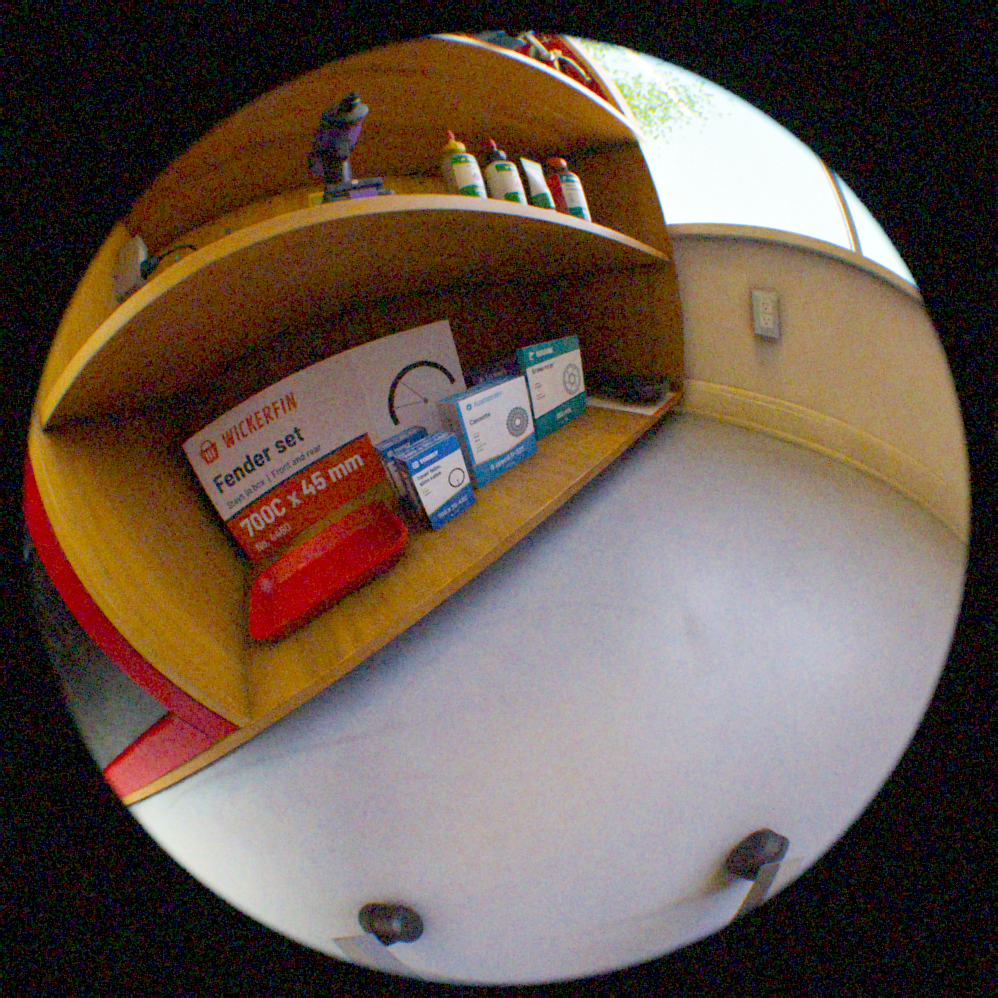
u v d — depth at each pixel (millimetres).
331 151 107
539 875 102
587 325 751
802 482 379
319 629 274
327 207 108
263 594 323
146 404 177
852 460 339
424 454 333
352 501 513
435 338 518
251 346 330
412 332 483
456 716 257
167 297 64
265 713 185
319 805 161
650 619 297
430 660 320
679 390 649
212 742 135
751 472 451
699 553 348
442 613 377
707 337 565
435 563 328
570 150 328
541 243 328
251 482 378
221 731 146
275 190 208
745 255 332
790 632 204
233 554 384
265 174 139
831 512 294
